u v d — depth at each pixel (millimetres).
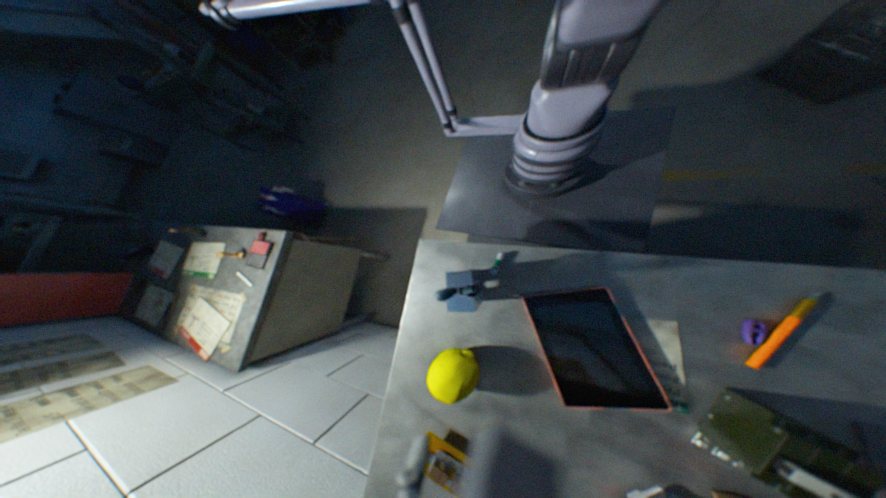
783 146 925
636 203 465
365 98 1983
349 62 2221
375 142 1793
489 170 604
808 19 1005
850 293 221
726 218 930
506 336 318
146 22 1274
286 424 512
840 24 778
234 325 725
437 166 1517
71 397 522
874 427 193
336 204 1768
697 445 228
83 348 733
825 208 839
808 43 851
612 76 235
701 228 950
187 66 1480
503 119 409
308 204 1585
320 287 952
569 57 221
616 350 261
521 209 546
